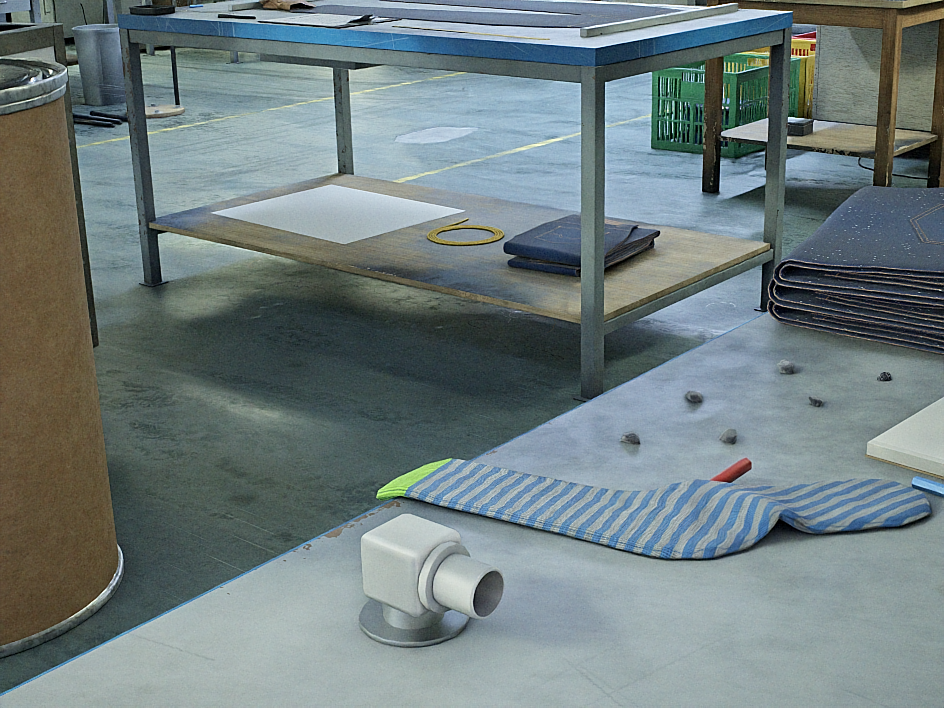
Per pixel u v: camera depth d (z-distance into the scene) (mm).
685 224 4861
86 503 2361
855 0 4699
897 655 803
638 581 895
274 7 4042
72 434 2304
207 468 2974
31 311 2179
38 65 2381
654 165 5813
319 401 3333
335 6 4028
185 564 2563
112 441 3128
